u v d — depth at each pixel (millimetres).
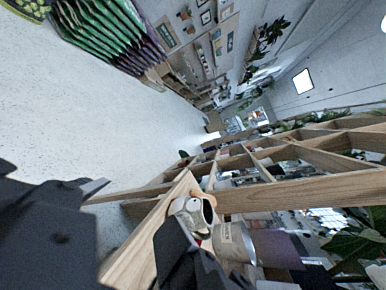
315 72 4769
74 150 745
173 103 2987
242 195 553
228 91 5761
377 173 394
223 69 3615
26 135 598
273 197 516
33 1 774
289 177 3114
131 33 1169
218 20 1832
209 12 1741
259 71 4797
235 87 5930
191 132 3234
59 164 657
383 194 407
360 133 746
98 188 54
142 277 172
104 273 142
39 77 757
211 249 356
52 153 652
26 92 671
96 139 897
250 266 421
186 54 2453
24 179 534
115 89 1333
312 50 4400
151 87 2183
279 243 596
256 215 844
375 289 3189
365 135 724
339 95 4284
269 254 585
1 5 752
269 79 3197
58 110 767
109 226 728
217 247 362
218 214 625
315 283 613
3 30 705
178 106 3263
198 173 1255
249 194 542
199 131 4173
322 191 456
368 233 285
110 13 955
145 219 228
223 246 355
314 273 642
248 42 2738
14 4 756
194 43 2193
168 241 66
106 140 964
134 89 1681
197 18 1785
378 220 581
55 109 755
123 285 150
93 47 1177
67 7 972
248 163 1080
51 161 635
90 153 818
